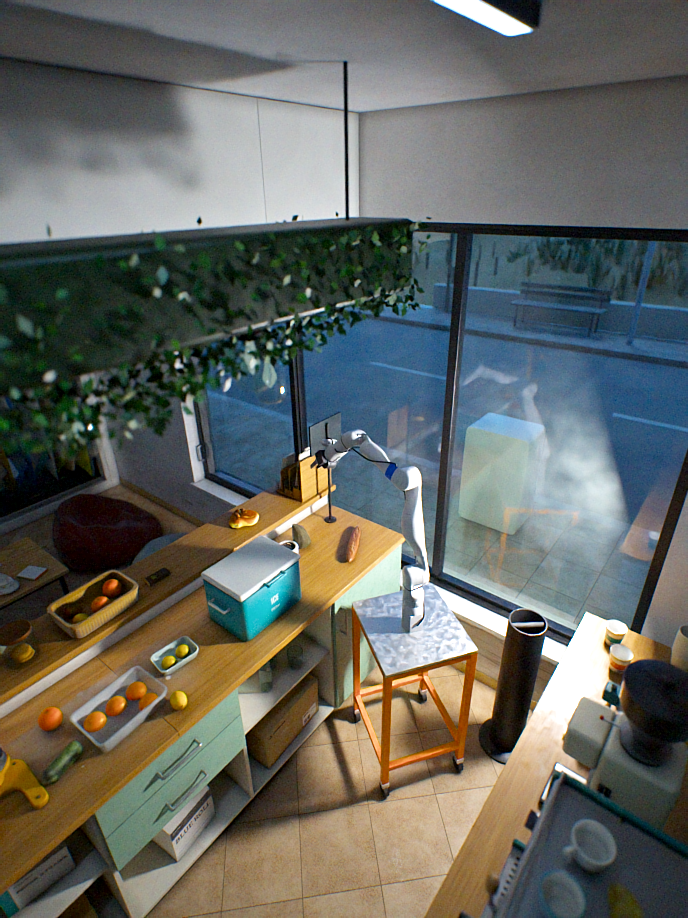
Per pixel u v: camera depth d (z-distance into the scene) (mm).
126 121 1529
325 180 2216
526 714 2572
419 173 2198
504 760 2655
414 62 1373
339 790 2549
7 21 1001
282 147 1993
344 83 1372
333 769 2642
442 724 2856
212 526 2708
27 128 1345
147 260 953
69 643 2017
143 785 1799
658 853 1091
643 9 982
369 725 2629
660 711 1238
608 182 1800
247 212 1950
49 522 4651
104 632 2072
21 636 1876
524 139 1910
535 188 1947
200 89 1678
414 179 2221
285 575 2221
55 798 1649
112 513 4395
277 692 2435
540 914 1002
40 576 3342
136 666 2103
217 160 1794
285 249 1206
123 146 1541
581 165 1831
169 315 1018
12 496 4867
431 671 3169
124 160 1554
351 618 2669
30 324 803
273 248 1177
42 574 3356
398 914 2111
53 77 1359
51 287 839
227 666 2098
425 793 2532
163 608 2374
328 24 1046
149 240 975
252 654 2150
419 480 2187
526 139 1906
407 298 1619
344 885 2201
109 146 1511
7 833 1560
